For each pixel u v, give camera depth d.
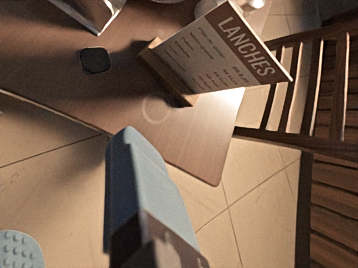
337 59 0.666
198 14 0.385
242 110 1.504
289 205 1.566
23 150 0.831
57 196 0.861
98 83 0.282
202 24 0.219
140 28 0.331
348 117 1.645
